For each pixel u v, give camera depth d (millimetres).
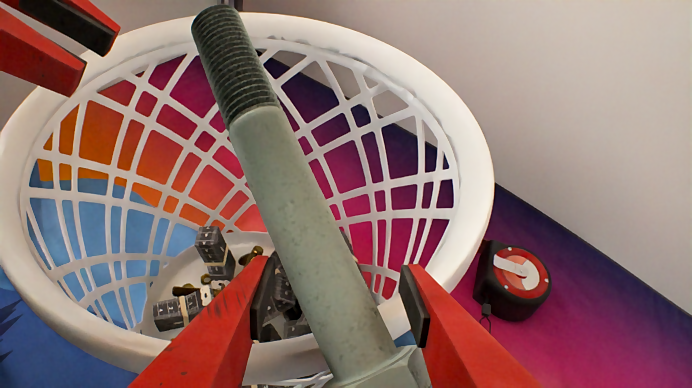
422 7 545
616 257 536
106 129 579
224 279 399
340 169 589
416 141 665
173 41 280
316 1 655
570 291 490
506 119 556
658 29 358
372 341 103
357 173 588
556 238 557
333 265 108
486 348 73
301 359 121
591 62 433
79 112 236
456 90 584
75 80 84
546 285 433
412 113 279
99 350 112
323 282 106
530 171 572
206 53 128
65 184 488
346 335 102
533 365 409
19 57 75
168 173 533
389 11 582
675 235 454
